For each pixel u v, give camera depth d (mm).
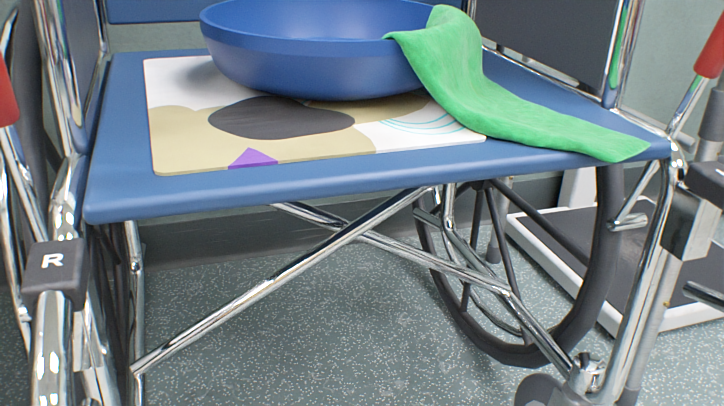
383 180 415
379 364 974
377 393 917
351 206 1269
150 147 440
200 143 442
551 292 1168
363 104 536
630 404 897
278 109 516
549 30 649
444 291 1109
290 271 647
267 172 407
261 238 1236
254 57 483
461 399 911
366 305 1113
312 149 439
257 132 466
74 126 420
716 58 475
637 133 503
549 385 721
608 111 553
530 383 759
